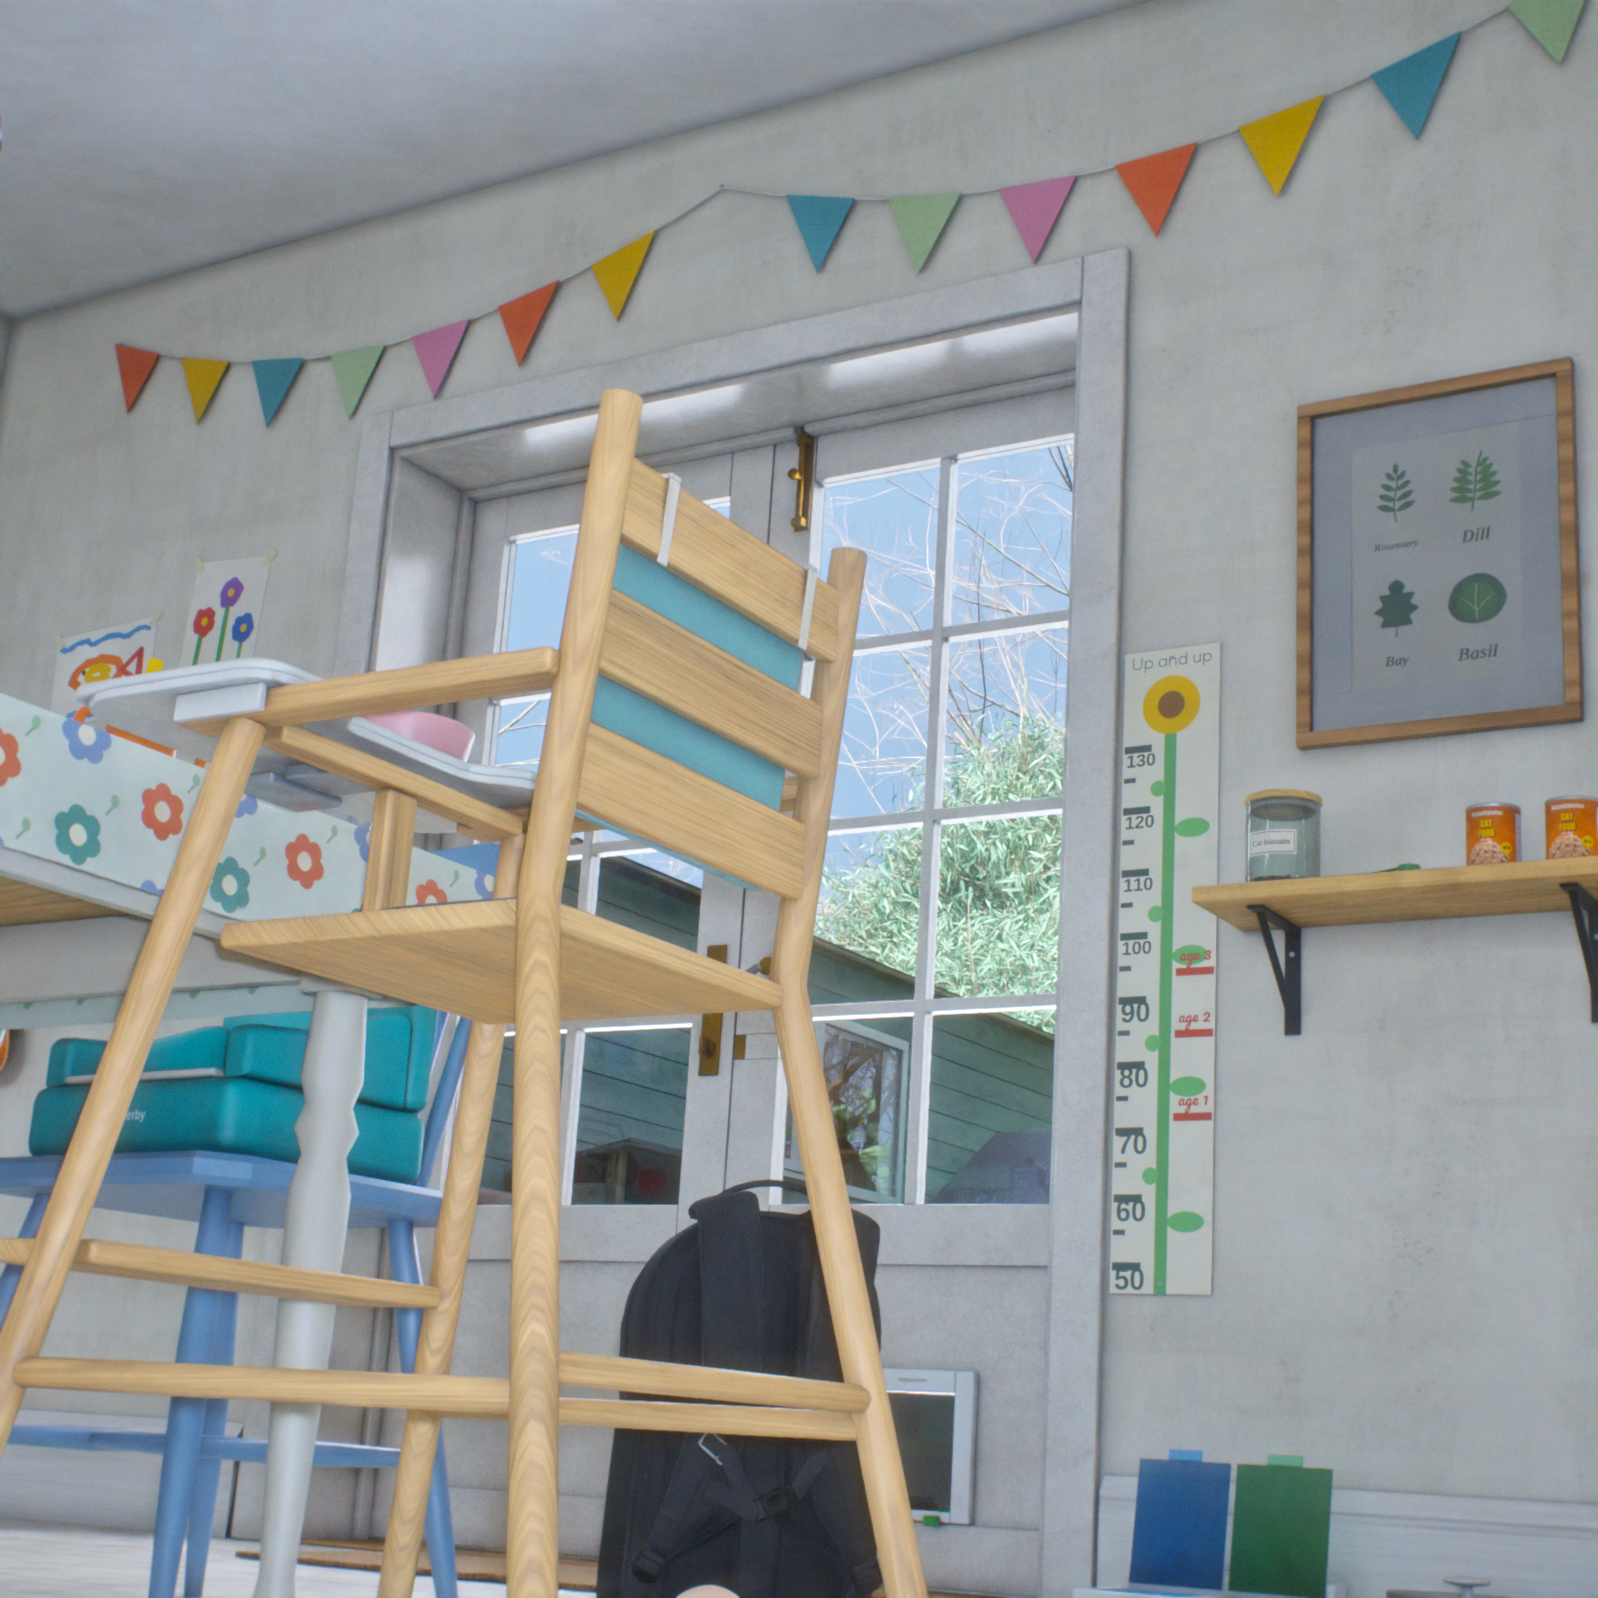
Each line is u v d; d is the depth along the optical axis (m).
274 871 2.170
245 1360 4.379
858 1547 2.434
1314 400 3.749
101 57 4.478
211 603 4.962
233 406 5.090
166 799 2.063
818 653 1.953
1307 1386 3.350
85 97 4.617
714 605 1.852
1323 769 3.579
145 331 5.312
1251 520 3.751
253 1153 2.446
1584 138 3.625
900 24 4.223
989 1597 3.748
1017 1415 3.826
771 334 4.337
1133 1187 3.559
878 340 4.206
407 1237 2.622
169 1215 2.753
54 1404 4.602
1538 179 3.647
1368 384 3.707
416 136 4.683
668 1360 2.437
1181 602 3.778
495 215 4.824
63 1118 2.568
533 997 1.606
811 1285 2.498
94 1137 1.745
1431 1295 3.294
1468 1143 3.322
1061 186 4.097
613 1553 2.403
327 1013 2.362
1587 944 3.229
